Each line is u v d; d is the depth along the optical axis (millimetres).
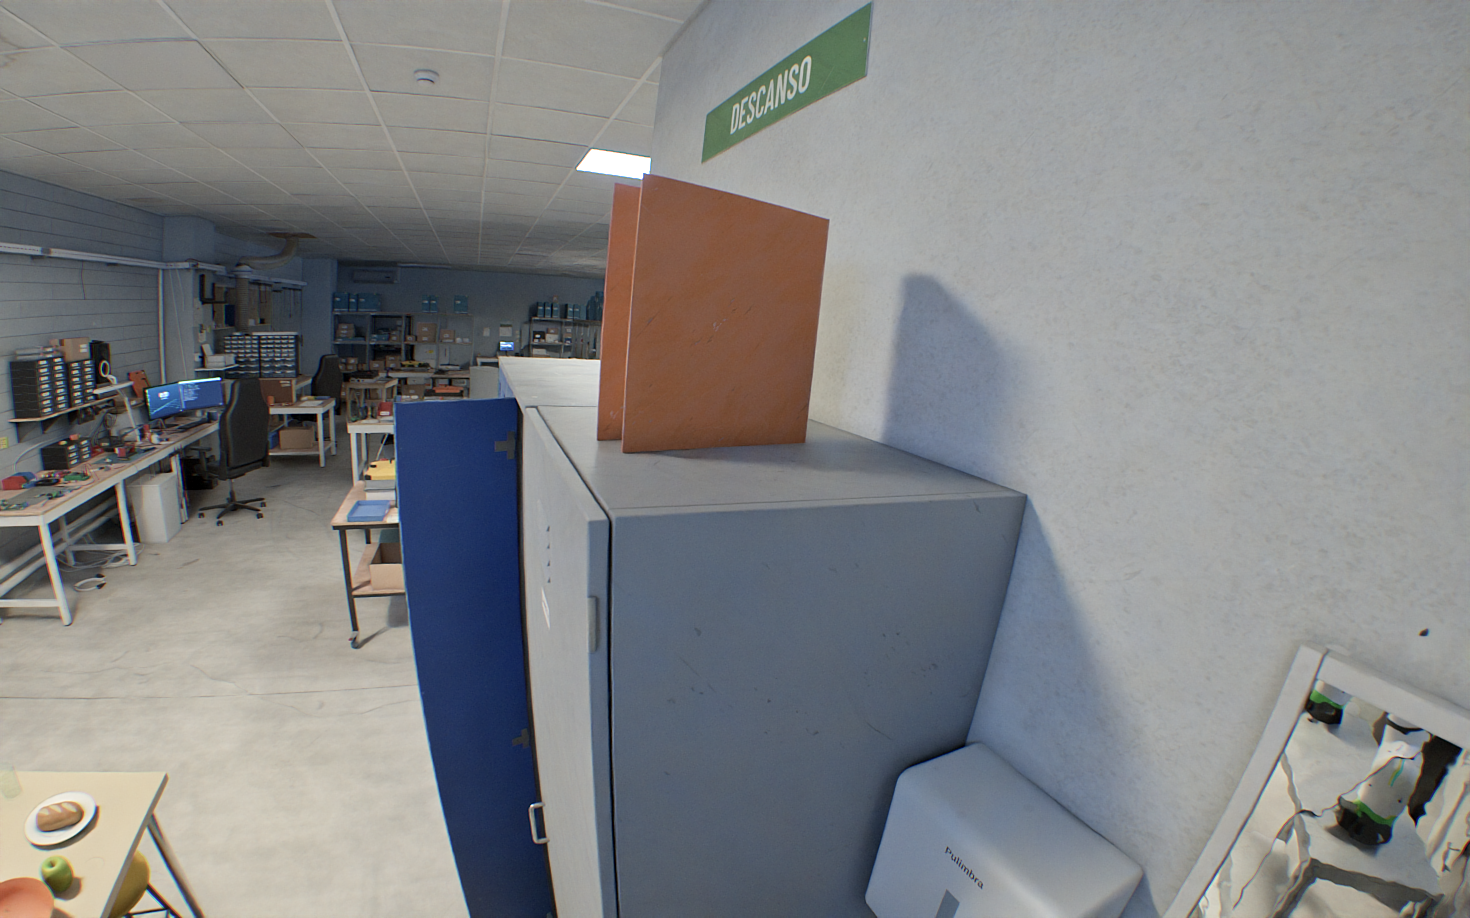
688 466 646
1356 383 363
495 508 1210
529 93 2361
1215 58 425
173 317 4740
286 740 2226
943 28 743
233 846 1604
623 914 576
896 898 678
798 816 653
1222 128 435
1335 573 382
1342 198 352
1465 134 255
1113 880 505
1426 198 293
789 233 744
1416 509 324
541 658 861
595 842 541
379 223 6043
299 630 3112
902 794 675
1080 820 596
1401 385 331
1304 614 404
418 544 1097
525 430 949
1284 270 407
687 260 664
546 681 819
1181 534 512
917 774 676
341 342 10585
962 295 766
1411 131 291
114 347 3824
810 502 555
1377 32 291
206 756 1967
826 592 576
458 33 1720
